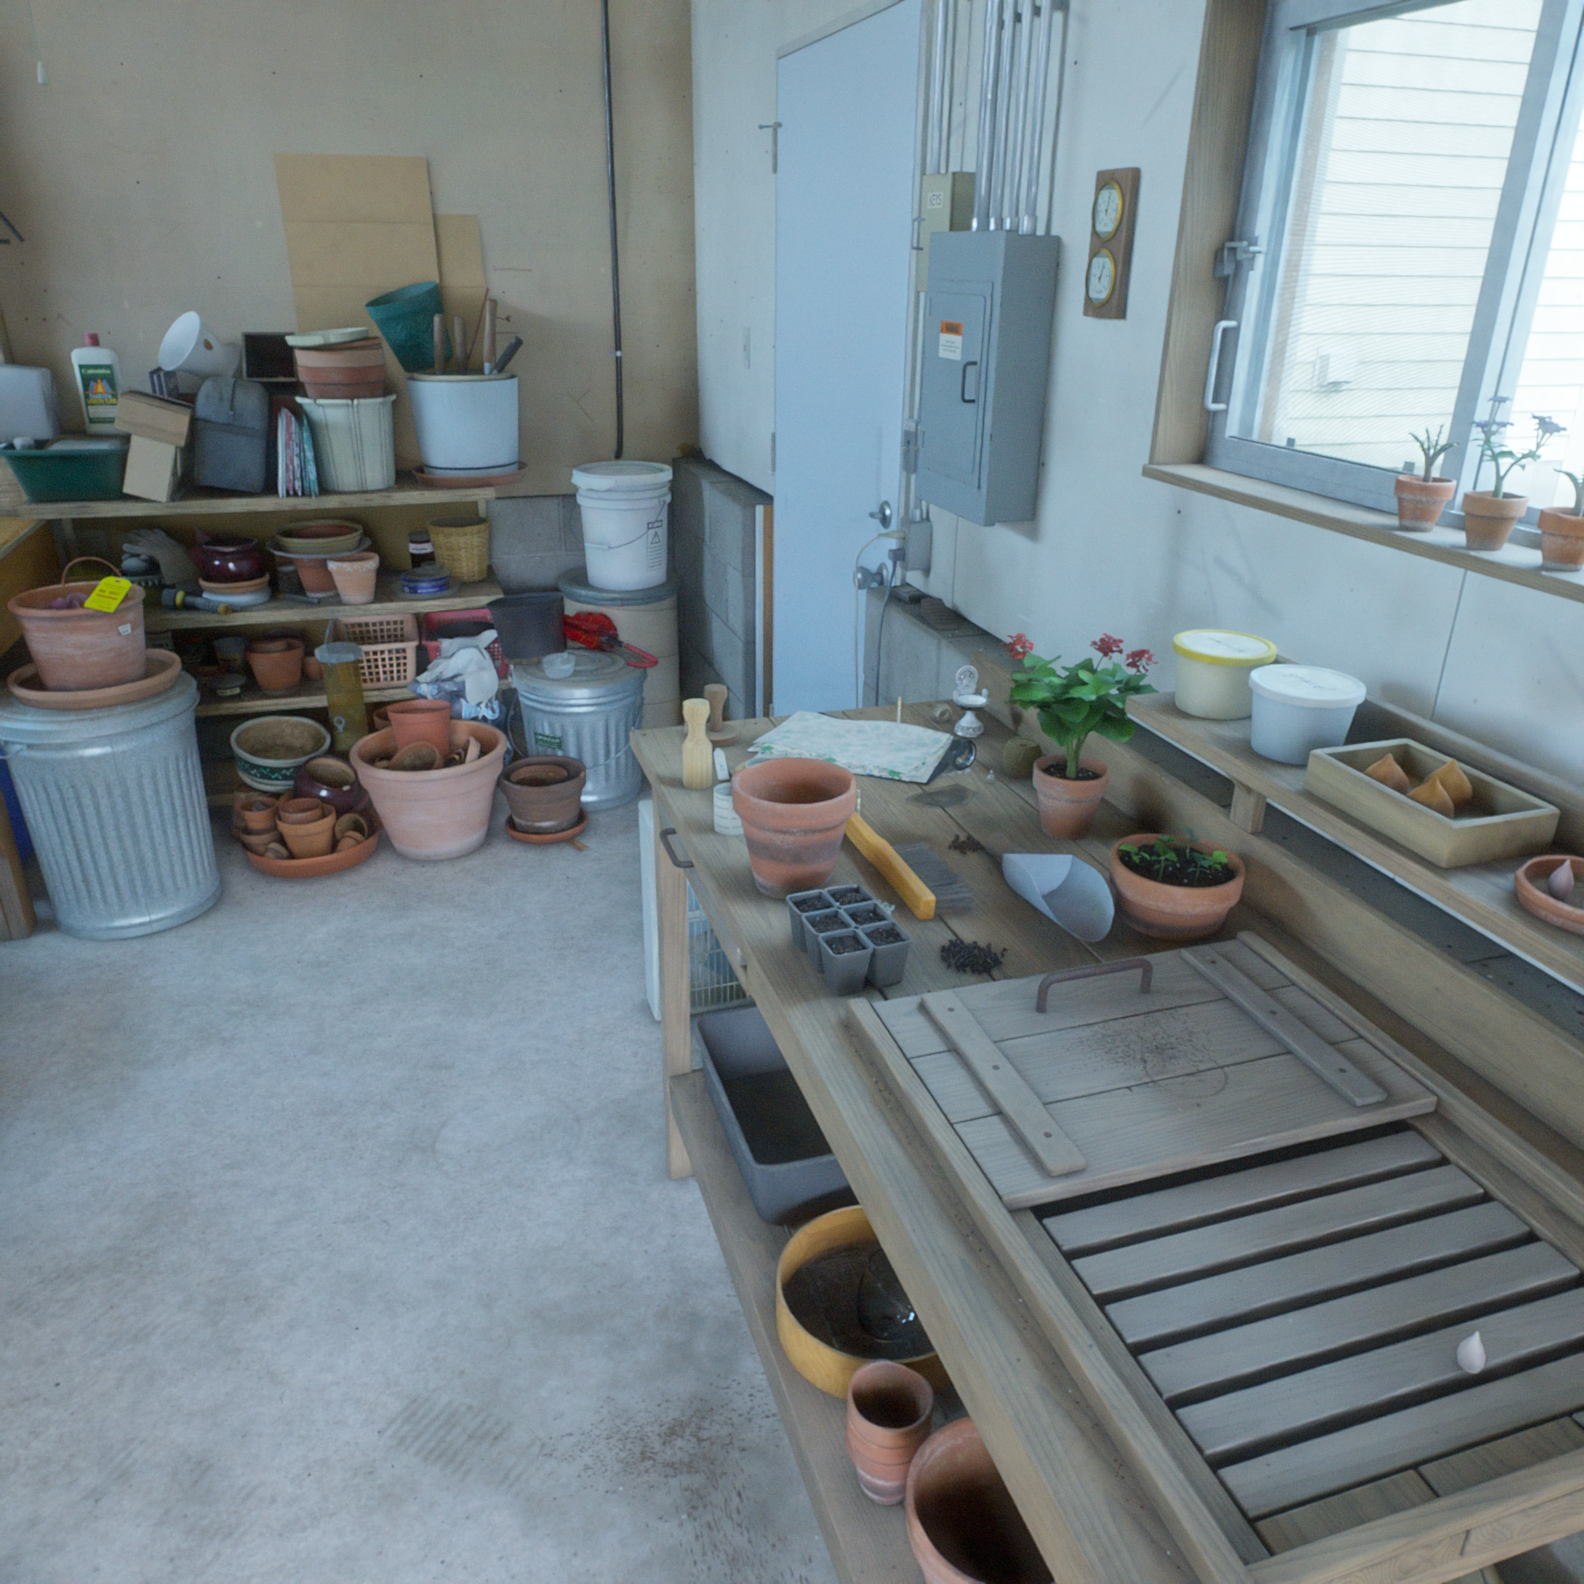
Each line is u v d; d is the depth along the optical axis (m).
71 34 3.354
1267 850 1.415
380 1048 2.639
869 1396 1.445
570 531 4.309
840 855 1.568
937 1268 0.928
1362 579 1.399
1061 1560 0.832
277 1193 2.229
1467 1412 0.821
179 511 3.487
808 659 3.358
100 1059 2.590
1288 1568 0.706
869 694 2.689
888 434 2.641
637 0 3.741
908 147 2.385
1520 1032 1.107
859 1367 1.533
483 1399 1.834
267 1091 2.499
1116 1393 0.801
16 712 2.812
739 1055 2.166
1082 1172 1.002
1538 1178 1.009
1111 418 1.847
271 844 3.356
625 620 3.953
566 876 3.381
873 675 2.654
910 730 1.937
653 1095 2.504
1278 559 1.530
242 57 3.491
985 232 1.950
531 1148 2.350
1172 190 1.648
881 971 1.271
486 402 3.669
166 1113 2.431
